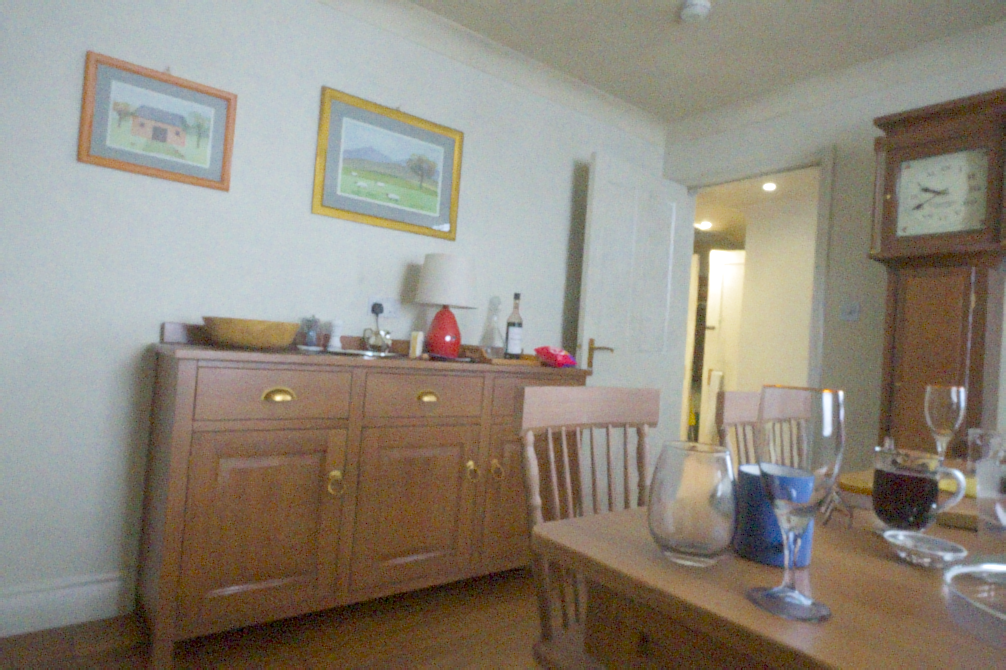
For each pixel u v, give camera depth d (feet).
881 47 8.197
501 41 8.798
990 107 7.042
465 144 8.946
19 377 5.839
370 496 6.497
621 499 10.330
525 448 3.607
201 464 5.460
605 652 2.309
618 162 10.010
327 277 7.704
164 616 5.310
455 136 8.759
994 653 1.560
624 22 8.054
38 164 5.883
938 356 7.291
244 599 5.724
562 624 3.713
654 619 1.974
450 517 7.161
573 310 10.417
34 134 5.858
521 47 8.930
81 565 6.187
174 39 6.571
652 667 2.247
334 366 6.211
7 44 5.716
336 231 7.760
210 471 5.508
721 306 16.919
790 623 1.650
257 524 5.787
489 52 9.002
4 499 5.795
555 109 10.030
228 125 6.869
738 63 8.924
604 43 8.637
